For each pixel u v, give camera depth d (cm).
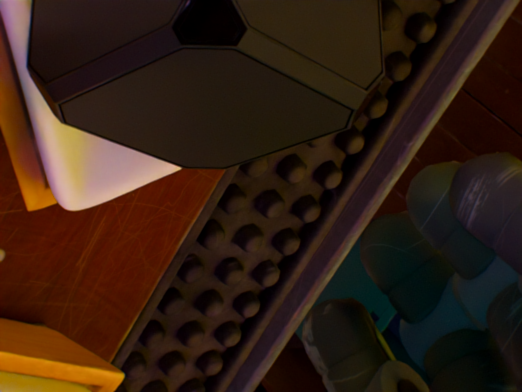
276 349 48.1
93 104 20.8
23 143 25.9
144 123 21.8
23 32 22.1
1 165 30.6
